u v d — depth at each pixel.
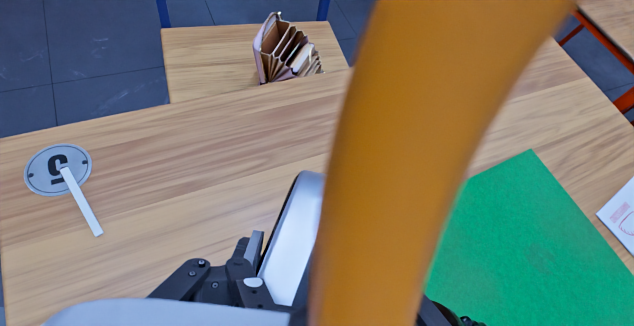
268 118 0.338
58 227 0.253
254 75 0.725
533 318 0.290
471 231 0.319
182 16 1.397
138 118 0.309
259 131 0.329
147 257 0.256
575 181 0.382
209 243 0.270
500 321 0.283
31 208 0.255
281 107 0.348
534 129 0.409
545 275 0.313
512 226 0.331
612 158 0.413
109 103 1.141
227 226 0.279
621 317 0.308
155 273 0.252
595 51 1.919
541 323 0.289
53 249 0.246
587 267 0.326
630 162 0.417
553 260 0.322
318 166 0.323
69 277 0.239
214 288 0.158
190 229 0.272
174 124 0.314
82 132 0.292
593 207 0.369
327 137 0.341
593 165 0.400
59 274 0.239
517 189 0.354
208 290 0.157
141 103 1.166
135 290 0.244
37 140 0.281
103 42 1.256
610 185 0.390
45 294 0.231
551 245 0.330
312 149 0.331
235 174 0.303
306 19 1.539
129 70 1.220
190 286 0.142
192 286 0.142
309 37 0.814
